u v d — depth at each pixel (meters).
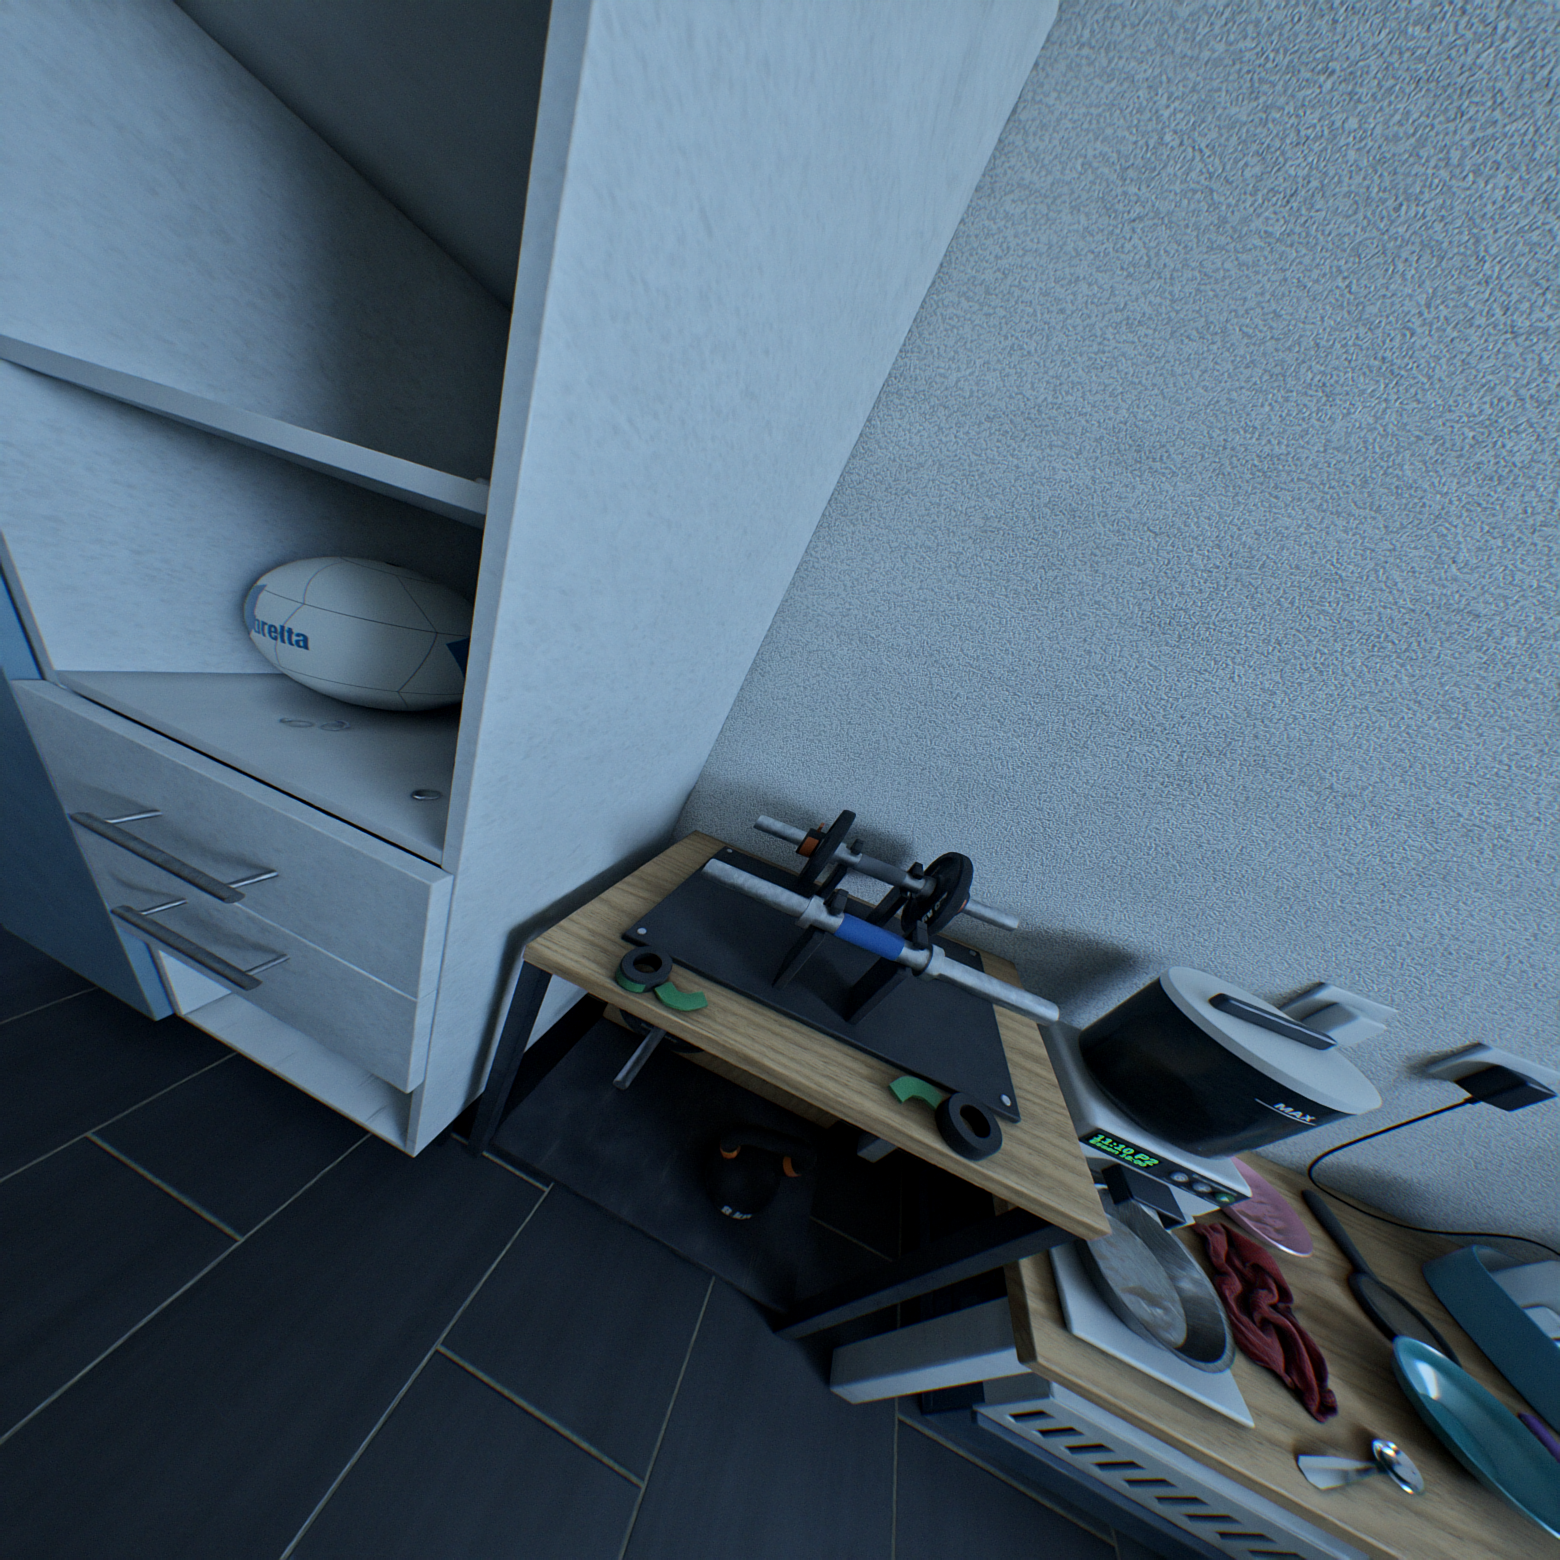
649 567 0.316
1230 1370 0.418
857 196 0.280
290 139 0.343
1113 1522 0.549
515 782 0.328
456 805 0.304
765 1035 0.416
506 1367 0.527
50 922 0.628
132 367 0.342
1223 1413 0.382
